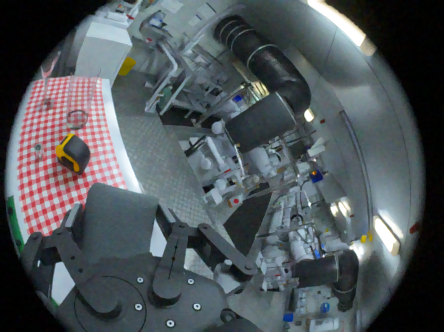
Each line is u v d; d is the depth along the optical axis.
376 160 0.731
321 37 0.462
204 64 2.261
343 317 1.164
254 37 1.152
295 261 2.120
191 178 1.794
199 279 0.056
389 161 0.506
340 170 2.161
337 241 3.893
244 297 1.578
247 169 2.542
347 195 2.131
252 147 1.557
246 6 0.803
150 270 0.052
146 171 1.301
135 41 0.945
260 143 1.490
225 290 0.057
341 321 1.042
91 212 0.072
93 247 0.067
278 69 1.232
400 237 0.357
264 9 0.653
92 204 0.073
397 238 0.406
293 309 2.534
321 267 1.439
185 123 2.183
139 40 0.964
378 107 0.408
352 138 1.165
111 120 0.279
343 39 0.272
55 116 0.140
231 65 2.609
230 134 1.565
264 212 3.374
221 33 1.374
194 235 0.098
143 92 1.628
